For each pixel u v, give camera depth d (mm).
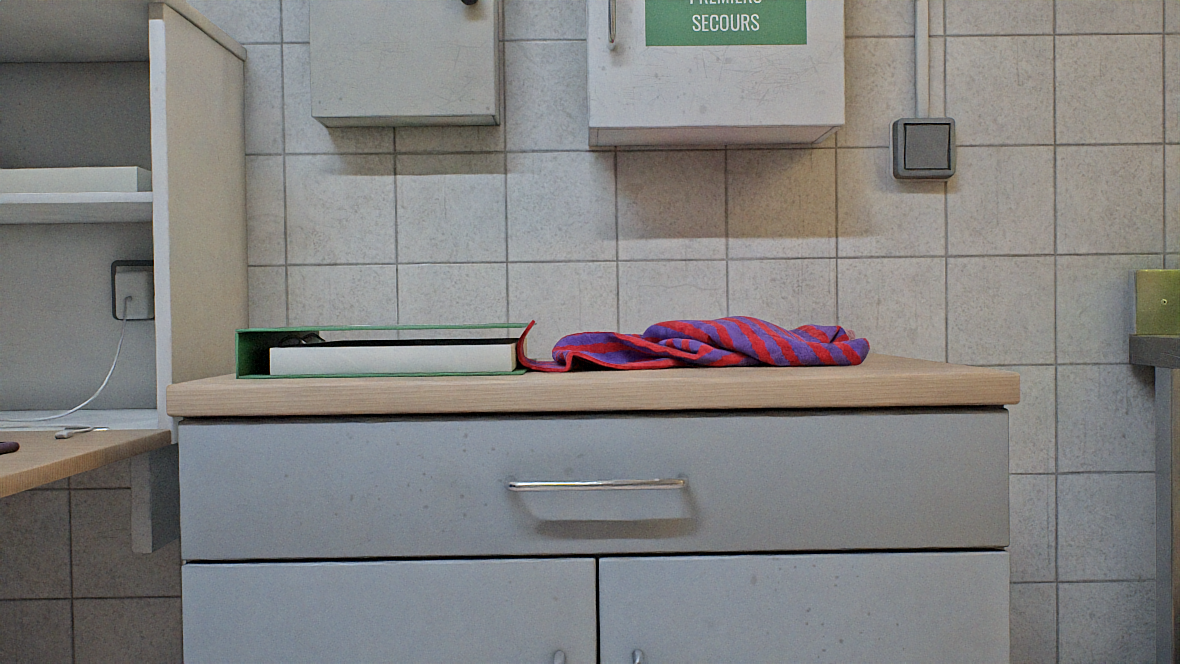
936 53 1426
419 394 952
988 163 1430
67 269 1412
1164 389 1372
